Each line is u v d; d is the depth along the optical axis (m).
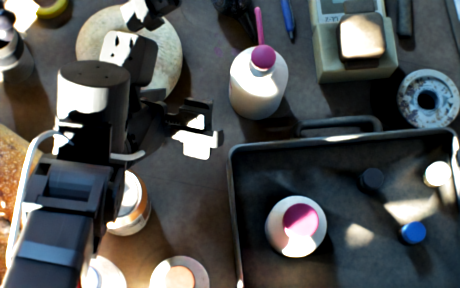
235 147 0.944
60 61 1.024
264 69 0.884
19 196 0.684
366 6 0.962
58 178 0.670
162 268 0.871
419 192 0.964
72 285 0.602
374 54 0.956
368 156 0.972
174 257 0.880
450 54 1.047
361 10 0.961
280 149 0.971
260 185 0.959
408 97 1.008
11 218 0.884
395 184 0.965
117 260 0.969
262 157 0.967
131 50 0.768
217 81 1.026
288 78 1.031
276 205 0.920
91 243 0.660
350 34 0.949
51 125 1.004
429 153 0.976
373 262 0.943
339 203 0.957
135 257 0.971
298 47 1.041
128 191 0.876
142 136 0.784
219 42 1.039
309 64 1.037
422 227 0.921
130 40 0.770
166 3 0.760
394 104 1.029
